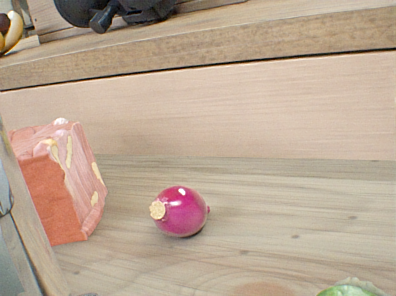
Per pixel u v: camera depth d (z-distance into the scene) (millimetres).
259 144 289
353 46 233
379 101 238
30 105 397
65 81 373
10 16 513
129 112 336
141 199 224
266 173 220
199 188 221
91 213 211
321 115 259
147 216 206
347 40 234
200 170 241
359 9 224
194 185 226
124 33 383
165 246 179
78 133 225
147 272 165
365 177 193
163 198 173
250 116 284
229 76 280
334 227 165
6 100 415
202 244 175
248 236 173
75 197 198
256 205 194
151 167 261
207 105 298
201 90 295
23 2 3823
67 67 352
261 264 155
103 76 349
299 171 214
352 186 189
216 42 275
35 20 559
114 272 169
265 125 281
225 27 268
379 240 150
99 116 355
